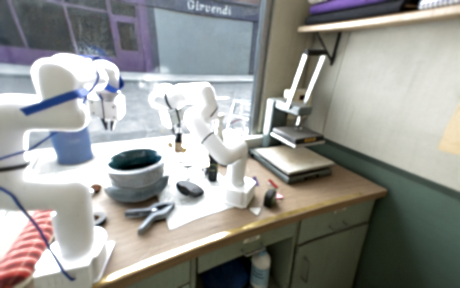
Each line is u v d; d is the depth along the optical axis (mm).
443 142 981
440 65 1018
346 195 1133
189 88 962
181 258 772
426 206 1115
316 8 1265
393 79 1151
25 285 684
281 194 1097
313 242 1129
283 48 1438
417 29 1070
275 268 1246
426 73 1053
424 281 1184
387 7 980
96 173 1192
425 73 1056
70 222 631
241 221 912
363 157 1310
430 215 1110
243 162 959
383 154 1224
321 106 1510
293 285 1175
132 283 718
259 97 1533
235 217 930
